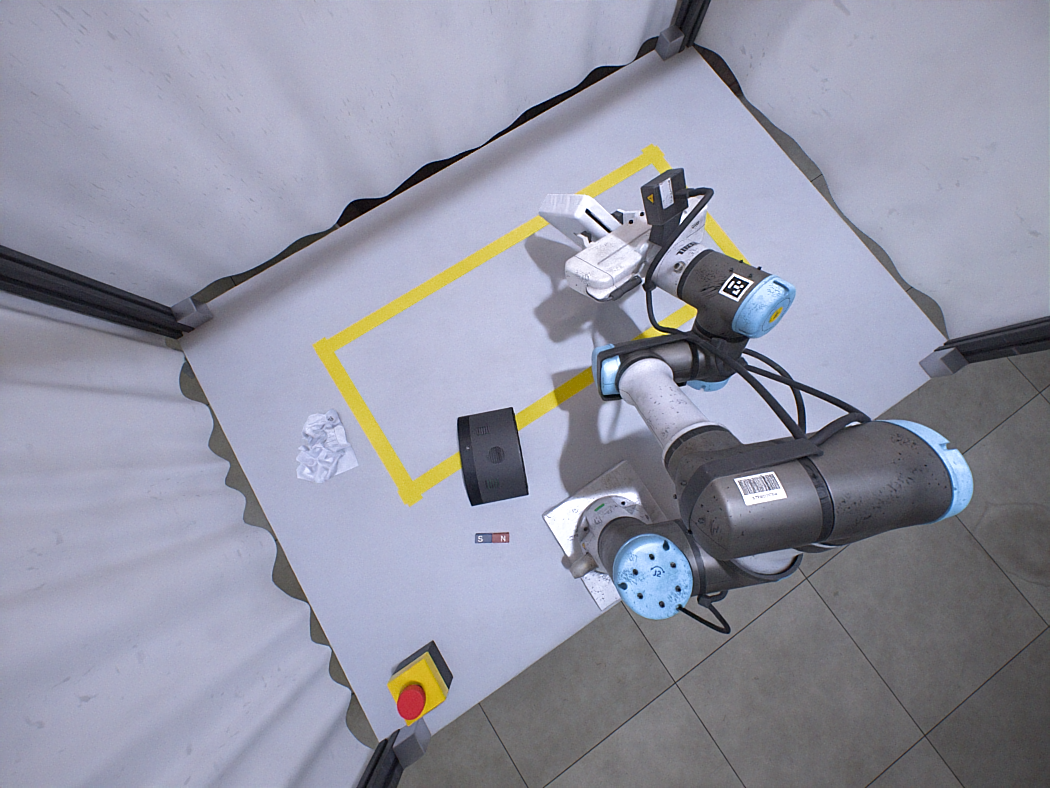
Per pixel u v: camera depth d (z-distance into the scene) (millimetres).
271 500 631
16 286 460
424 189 728
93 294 524
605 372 410
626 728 1187
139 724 349
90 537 409
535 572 610
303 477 625
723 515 224
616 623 1238
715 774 1164
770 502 223
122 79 401
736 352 403
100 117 408
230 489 627
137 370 596
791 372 663
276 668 515
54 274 494
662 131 746
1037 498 1296
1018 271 565
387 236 711
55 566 379
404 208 721
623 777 1164
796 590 1251
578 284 454
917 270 664
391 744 543
